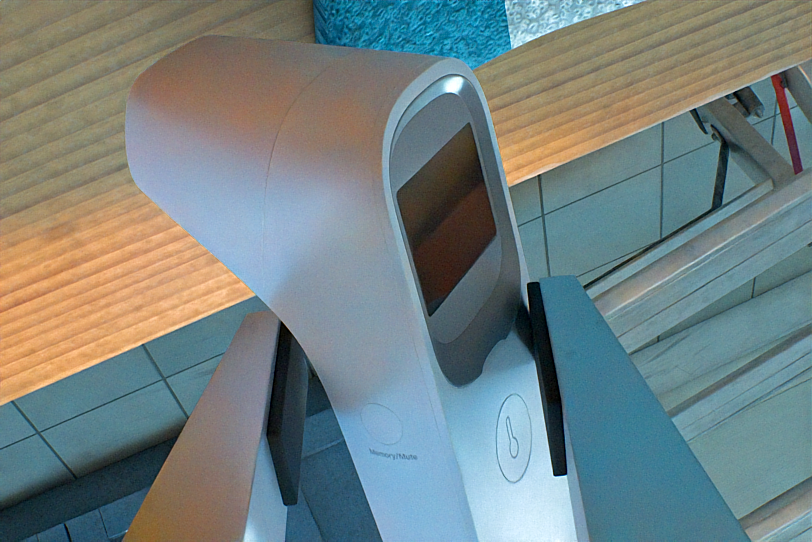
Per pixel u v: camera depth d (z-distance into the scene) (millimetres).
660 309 1191
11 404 1813
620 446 162
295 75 180
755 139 1637
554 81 292
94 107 245
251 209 178
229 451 173
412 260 176
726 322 2426
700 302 1212
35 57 230
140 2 230
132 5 230
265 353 195
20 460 1926
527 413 205
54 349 295
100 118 247
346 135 169
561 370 179
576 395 173
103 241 274
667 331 2412
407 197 175
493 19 258
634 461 158
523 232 1981
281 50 190
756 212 1144
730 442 2307
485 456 190
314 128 171
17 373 296
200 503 163
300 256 177
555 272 2103
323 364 187
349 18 242
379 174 167
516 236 204
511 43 266
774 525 1104
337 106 172
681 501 150
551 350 187
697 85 313
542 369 184
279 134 173
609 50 291
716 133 1746
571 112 302
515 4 257
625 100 307
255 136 174
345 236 172
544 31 266
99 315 292
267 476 176
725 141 1733
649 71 302
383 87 174
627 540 145
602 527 148
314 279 178
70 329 292
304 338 187
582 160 1899
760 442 2298
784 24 308
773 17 304
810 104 1182
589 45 287
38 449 1922
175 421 2006
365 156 168
